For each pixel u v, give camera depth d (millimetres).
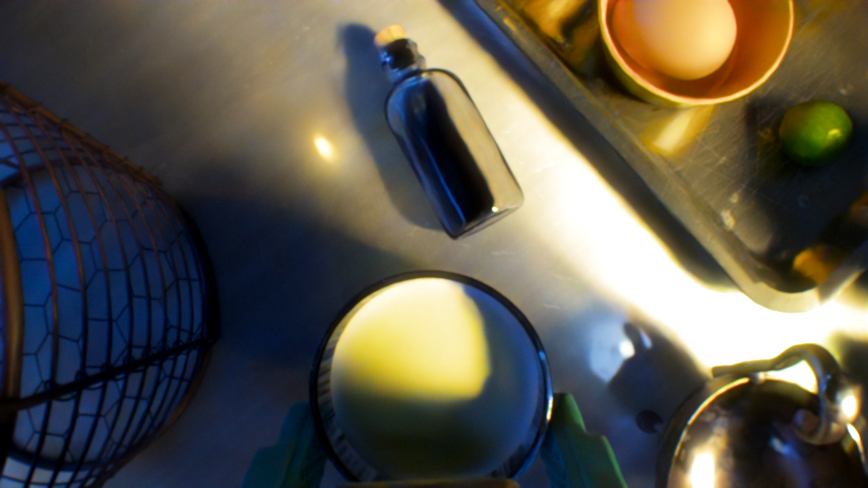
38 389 295
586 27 289
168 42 304
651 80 281
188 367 291
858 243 253
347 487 93
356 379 188
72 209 301
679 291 279
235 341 290
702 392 224
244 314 291
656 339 278
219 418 288
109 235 298
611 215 283
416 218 289
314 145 295
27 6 311
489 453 184
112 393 292
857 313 272
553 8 291
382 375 188
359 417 187
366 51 297
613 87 286
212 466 287
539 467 277
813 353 170
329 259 290
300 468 153
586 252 283
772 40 253
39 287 299
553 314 282
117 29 306
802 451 242
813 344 174
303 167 294
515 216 286
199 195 297
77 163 298
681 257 280
